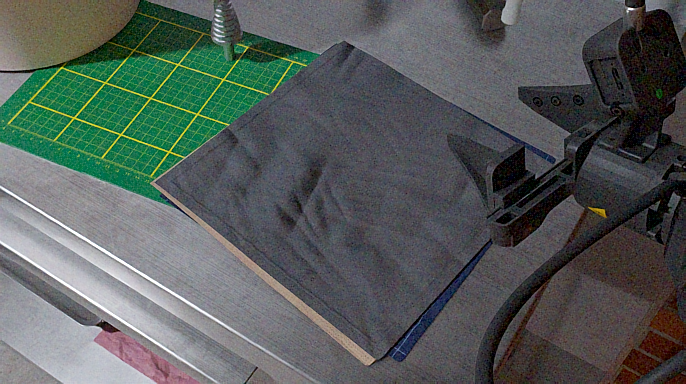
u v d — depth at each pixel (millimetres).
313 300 595
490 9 774
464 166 521
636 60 404
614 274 1155
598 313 1241
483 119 719
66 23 715
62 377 1318
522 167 468
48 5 690
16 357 1510
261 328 583
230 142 688
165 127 702
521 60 769
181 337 644
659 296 1130
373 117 713
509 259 625
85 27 733
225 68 750
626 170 441
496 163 452
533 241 636
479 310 596
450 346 577
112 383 1313
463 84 747
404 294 600
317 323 585
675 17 819
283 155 680
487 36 790
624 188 441
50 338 1362
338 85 734
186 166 670
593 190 458
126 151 684
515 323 590
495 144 696
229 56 751
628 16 401
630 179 438
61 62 746
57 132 696
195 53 762
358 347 573
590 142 459
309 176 666
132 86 733
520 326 589
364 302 595
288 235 629
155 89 731
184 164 672
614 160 447
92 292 669
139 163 676
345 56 760
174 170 668
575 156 454
